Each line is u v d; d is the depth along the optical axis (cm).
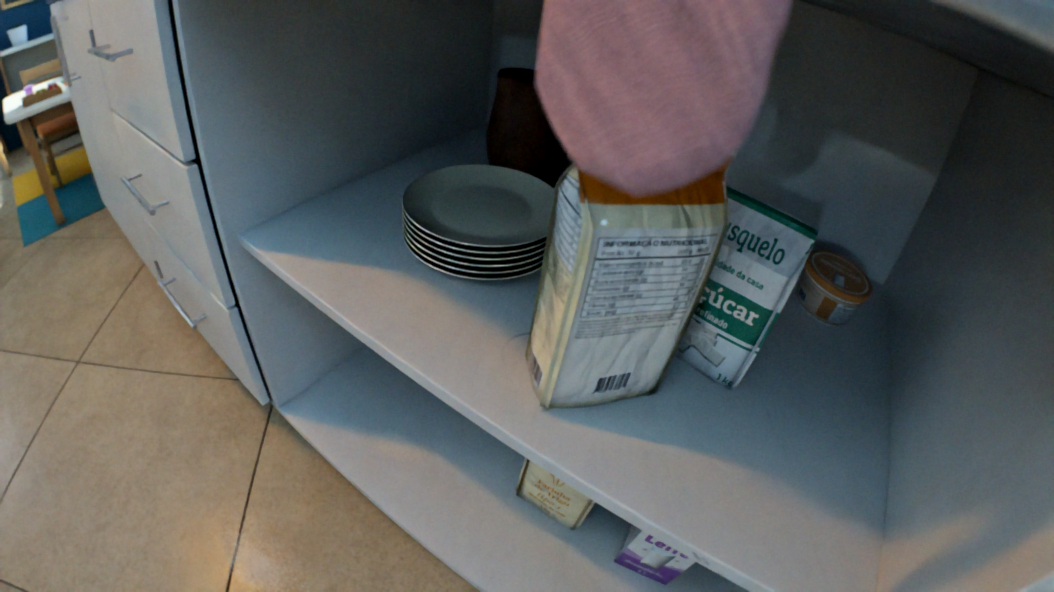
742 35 10.7
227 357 86.1
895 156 47.3
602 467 35.4
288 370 81.7
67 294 123.7
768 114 59.3
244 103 55.4
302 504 79.2
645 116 13.9
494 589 57.6
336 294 52.9
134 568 63.5
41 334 108.6
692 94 12.5
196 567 66.2
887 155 48.2
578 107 15.3
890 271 53.3
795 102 55.5
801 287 51.2
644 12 12.3
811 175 58.1
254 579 66.0
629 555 56.8
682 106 12.9
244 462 85.5
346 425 81.3
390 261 58.1
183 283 86.9
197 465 83.6
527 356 44.1
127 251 143.5
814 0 33.3
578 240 30.4
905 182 47.4
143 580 62.1
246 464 85.2
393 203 69.7
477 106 93.0
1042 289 17.3
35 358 101.1
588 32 13.8
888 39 41.8
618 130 14.7
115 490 75.7
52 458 78.4
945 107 39.3
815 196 58.8
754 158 63.8
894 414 35.2
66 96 136.8
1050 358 14.7
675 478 34.0
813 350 44.8
